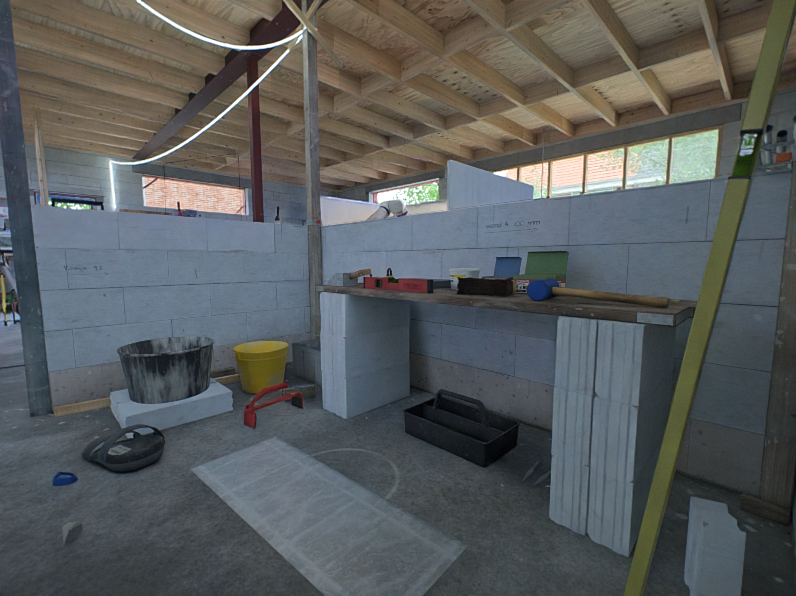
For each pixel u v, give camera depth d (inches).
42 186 186.46
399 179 332.10
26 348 69.78
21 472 52.23
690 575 33.41
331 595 32.91
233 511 44.01
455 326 77.10
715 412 48.37
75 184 250.85
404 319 78.95
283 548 38.31
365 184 365.35
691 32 136.26
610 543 38.22
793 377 40.86
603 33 137.31
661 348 41.33
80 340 74.69
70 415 71.64
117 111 189.92
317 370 87.87
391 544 38.84
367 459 55.56
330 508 44.52
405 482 49.76
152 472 52.19
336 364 70.36
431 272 80.58
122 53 148.06
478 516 43.10
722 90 180.47
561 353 40.33
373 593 33.10
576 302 43.04
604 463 37.80
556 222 60.95
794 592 33.16
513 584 34.02
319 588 33.61
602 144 215.47
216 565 36.18
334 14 126.59
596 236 56.85
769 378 44.56
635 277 53.61
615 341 36.50
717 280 21.67
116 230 77.48
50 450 58.33
